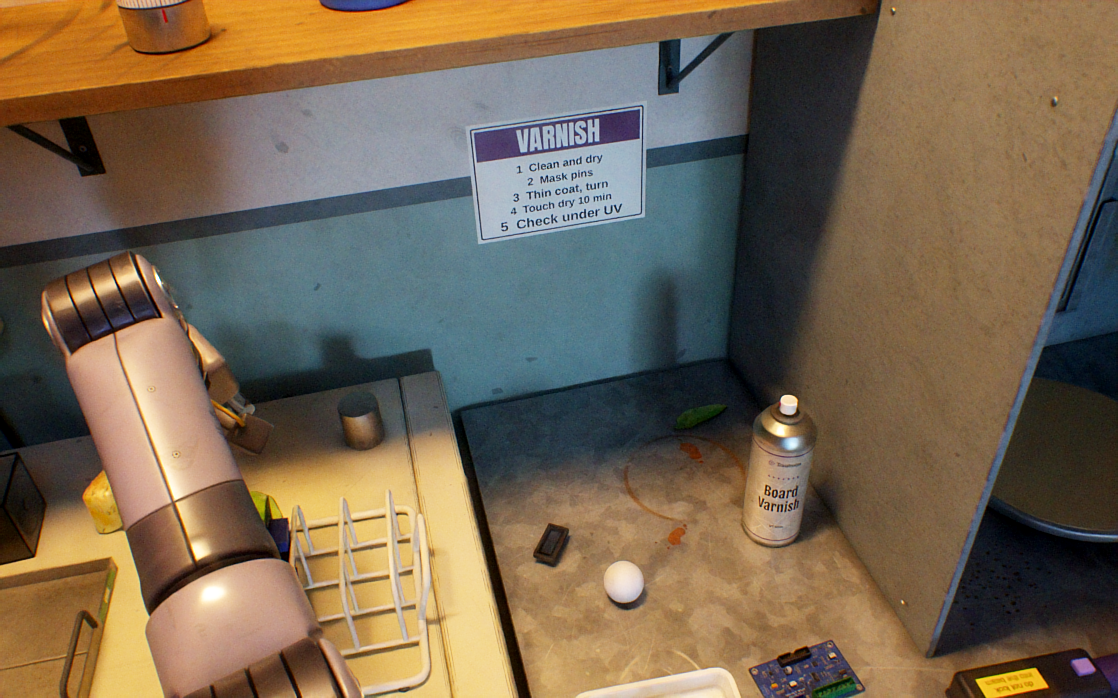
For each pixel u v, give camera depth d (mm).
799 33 910
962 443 764
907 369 827
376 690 759
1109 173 1079
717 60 1020
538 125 1012
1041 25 593
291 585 472
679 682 862
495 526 1051
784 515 977
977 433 741
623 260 1149
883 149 801
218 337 1070
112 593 861
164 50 692
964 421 756
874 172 822
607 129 1036
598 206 1093
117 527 919
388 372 1161
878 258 842
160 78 657
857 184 854
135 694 774
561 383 1244
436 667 783
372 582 858
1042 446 1068
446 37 699
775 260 1065
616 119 1031
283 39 712
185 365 546
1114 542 996
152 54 697
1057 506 994
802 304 1016
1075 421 1100
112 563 874
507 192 1052
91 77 662
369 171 995
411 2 775
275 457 1000
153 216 965
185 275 1014
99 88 650
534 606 961
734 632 925
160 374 528
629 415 1194
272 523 785
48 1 824
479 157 1017
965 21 665
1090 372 1224
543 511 1067
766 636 920
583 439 1161
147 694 774
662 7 736
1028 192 633
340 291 1075
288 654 428
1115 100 546
